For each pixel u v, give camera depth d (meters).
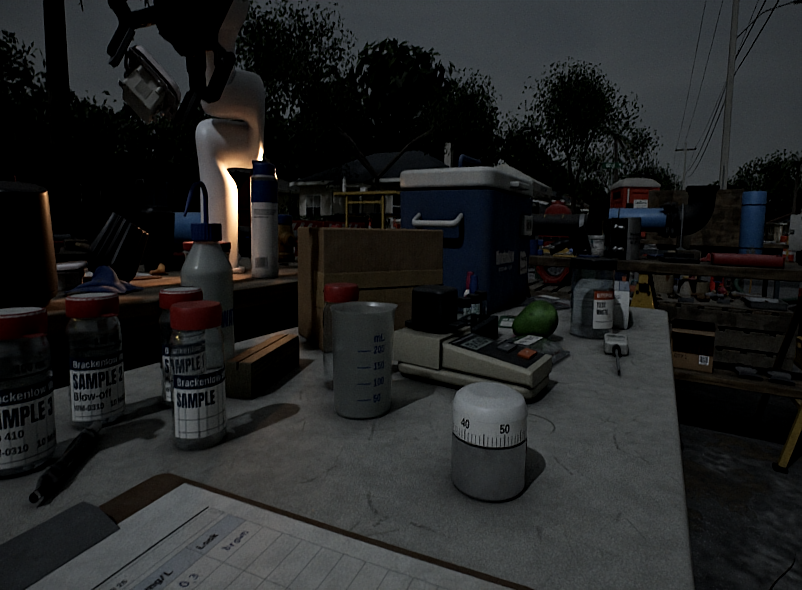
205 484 0.363
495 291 1.137
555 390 0.599
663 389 0.610
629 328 0.995
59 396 0.535
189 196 0.606
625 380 0.645
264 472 0.383
